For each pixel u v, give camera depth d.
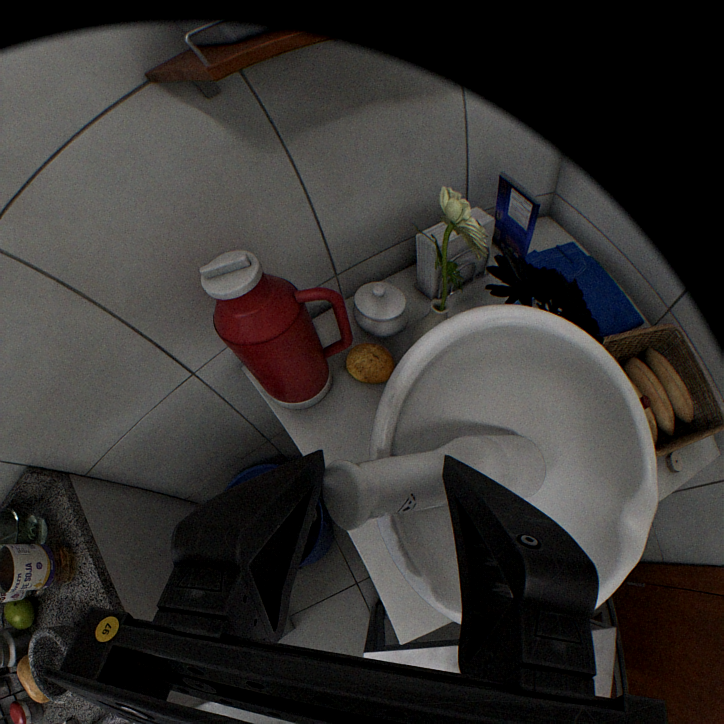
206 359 0.471
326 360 0.389
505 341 0.074
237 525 0.079
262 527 0.085
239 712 1.475
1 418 0.406
